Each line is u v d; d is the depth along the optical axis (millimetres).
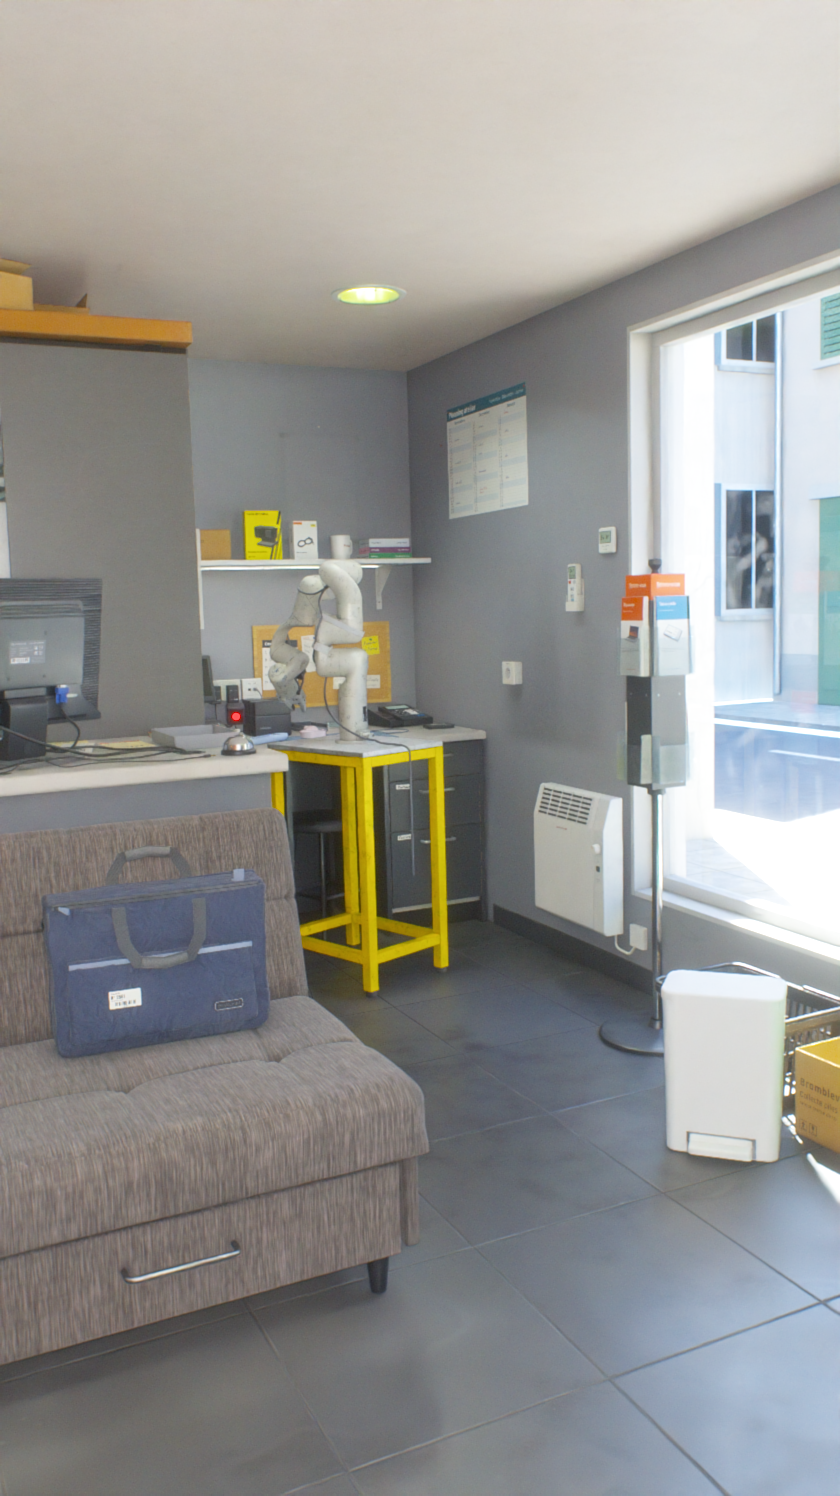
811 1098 2731
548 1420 1831
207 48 2078
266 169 2660
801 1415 1826
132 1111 1999
